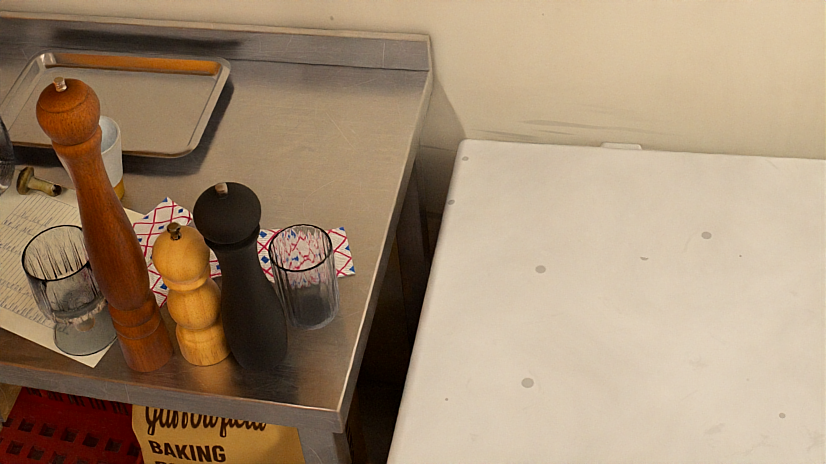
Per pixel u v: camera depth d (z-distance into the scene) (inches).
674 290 51.21
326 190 55.09
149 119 59.95
